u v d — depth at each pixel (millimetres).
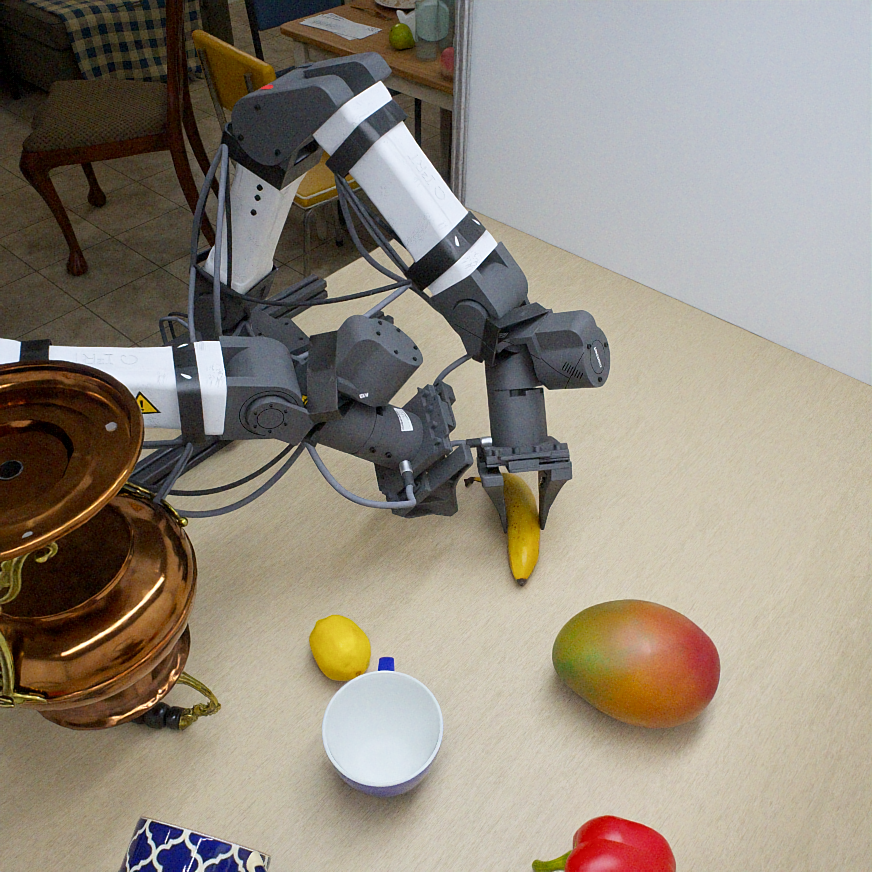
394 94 2866
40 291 2675
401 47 2250
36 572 541
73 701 524
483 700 741
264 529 881
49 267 2778
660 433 998
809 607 819
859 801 678
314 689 747
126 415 513
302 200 2211
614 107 1103
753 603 821
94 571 543
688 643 680
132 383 602
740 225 1073
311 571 842
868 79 877
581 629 703
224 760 697
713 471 953
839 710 738
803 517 904
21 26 3531
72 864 634
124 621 524
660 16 993
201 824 658
